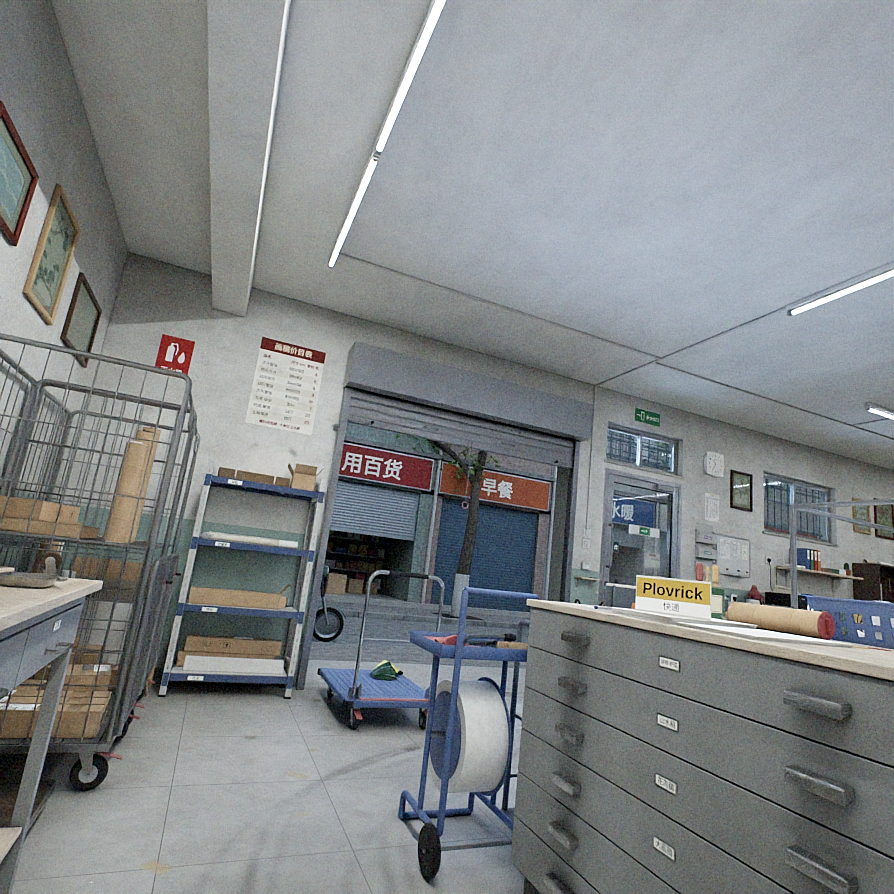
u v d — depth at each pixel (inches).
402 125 99.15
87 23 86.24
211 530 153.18
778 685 39.91
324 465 168.76
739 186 104.38
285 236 138.67
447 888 66.42
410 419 180.30
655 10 74.54
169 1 81.15
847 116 87.07
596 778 55.07
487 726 76.18
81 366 134.47
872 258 120.84
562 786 58.03
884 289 131.71
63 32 88.31
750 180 102.58
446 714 80.68
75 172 106.02
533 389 193.22
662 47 79.48
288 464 164.43
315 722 125.31
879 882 32.22
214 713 123.33
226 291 150.15
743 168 99.93
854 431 236.05
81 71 95.50
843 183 100.72
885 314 142.48
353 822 80.20
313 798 86.50
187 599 146.03
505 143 100.54
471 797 87.42
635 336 171.19
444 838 78.59
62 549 135.22
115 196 130.23
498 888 67.67
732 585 230.64
